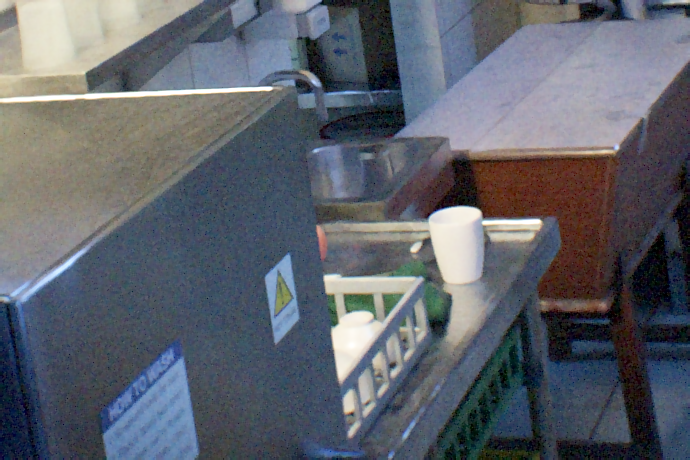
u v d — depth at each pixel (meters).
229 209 1.970
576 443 4.229
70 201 1.836
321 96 3.701
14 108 2.230
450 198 4.046
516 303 2.956
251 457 1.986
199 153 1.945
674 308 5.077
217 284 1.934
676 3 5.348
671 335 4.784
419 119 4.233
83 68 2.658
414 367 2.725
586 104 4.163
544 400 3.243
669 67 4.361
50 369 1.621
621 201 3.981
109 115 2.136
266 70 3.941
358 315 2.763
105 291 1.718
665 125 4.269
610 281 4.071
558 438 4.472
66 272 1.655
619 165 3.873
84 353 1.676
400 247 3.224
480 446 2.982
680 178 4.633
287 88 2.143
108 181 1.884
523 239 3.177
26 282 1.625
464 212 3.059
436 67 5.019
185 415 1.850
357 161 3.890
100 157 1.973
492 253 3.133
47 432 1.611
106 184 1.874
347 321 2.756
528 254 3.054
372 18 5.512
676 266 5.047
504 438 4.304
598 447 4.207
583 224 3.963
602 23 4.859
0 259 1.694
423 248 3.203
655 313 5.118
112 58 2.710
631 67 4.407
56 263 1.669
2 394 1.608
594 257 3.996
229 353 1.951
